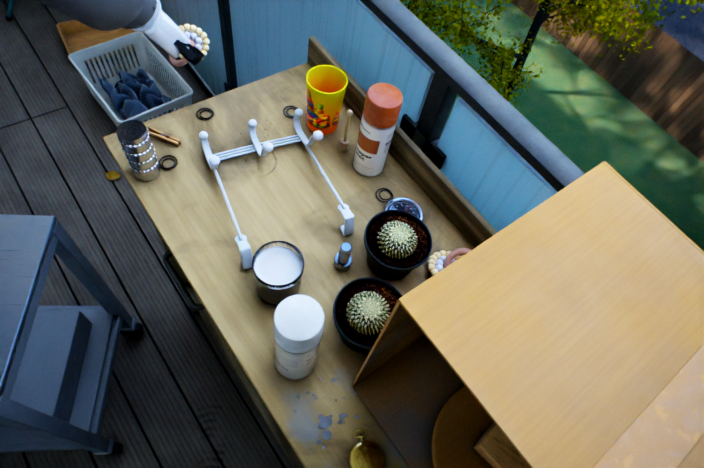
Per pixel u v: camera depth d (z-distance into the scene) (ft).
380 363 2.435
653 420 1.423
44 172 5.994
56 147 6.207
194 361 5.132
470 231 3.007
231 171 3.059
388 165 3.288
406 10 2.915
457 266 1.589
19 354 2.863
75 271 3.746
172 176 2.970
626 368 1.497
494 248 1.649
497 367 1.432
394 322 1.715
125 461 4.561
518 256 1.648
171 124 3.174
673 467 1.361
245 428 4.878
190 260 2.708
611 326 1.566
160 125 3.155
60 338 4.043
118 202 5.947
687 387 1.496
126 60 7.170
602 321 1.570
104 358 4.338
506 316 1.524
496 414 1.360
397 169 3.282
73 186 5.960
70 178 6.010
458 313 1.503
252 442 4.822
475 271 1.590
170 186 2.932
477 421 2.425
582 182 1.874
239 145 3.174
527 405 1.388
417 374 2.571
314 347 2.103
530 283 1.600
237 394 5.032
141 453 4.616
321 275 2.791
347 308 2.401
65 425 3.475
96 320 4.486
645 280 1.682
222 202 2.933
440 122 3.101
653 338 1.568
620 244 1.747
